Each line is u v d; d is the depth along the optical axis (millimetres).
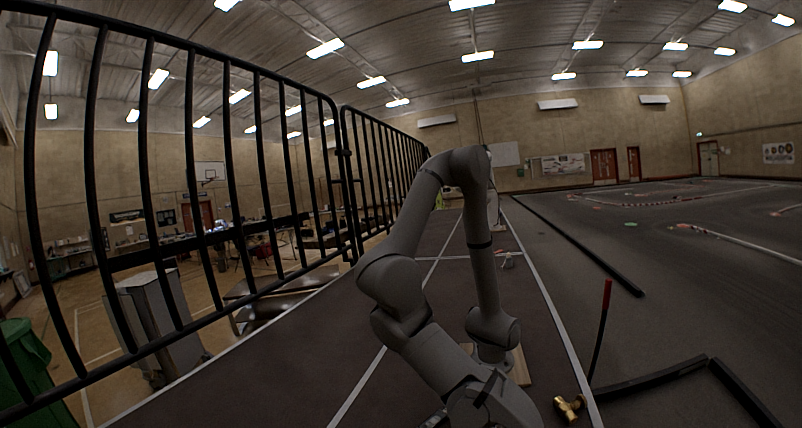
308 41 7663
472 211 391
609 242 2926
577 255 2794
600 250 2739
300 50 8140
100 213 5807
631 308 1394
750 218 1689
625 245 2642
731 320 677
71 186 4607
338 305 922
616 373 905
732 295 842
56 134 3818
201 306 2660
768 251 851
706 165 7491
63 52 2453
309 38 7505
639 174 10433
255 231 852
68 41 2337
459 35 8501
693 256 1654
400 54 9641
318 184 18068
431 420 346
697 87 6772
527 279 884
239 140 13362
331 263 4380
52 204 3840
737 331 576
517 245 1348
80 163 4939
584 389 321
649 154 9893
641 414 590
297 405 410
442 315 751
